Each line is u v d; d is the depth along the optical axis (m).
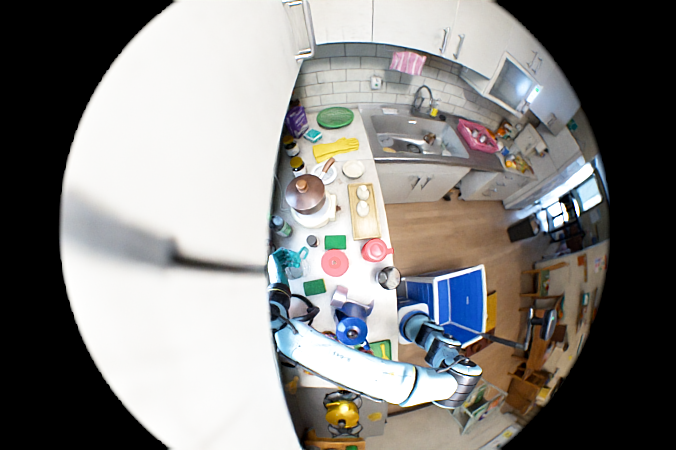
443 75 0.603
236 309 0.059
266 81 0.090
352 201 0.772
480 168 0.839
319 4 0.165
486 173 1.054
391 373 0.173
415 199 1.475
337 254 0.626
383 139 1.107
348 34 0.324
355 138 0.895
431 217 1.585
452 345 0.312
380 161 0.870
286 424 0.051
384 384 0.156
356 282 0.664
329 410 0.401
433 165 0.930
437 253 1.464
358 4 0.164
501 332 1.000
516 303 1.071
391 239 1.553
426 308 0.778
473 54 0.231
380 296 0.637
